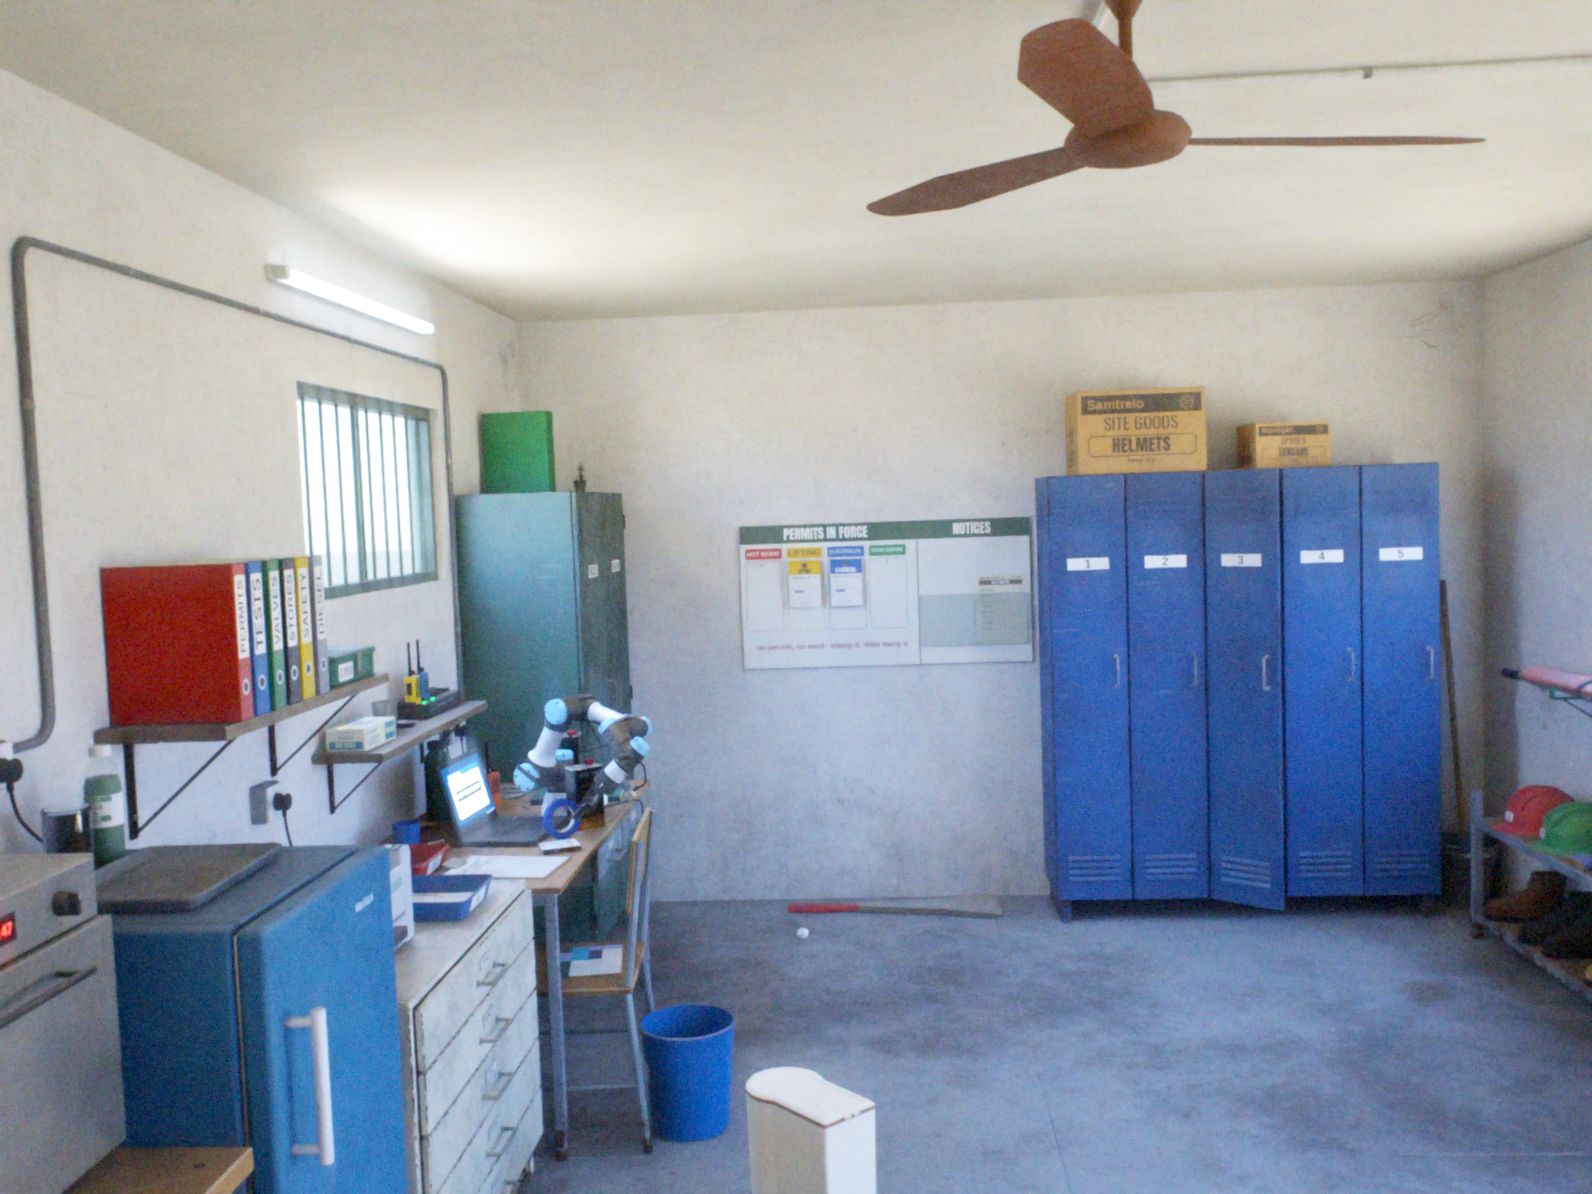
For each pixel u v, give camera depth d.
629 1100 4.091
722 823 6.128
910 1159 3.663
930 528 5.967
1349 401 5.835
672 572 6.068
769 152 3.289
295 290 3.742
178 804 3.045
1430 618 5.433
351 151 3.149
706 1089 3.796
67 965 1.888
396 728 4.161
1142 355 5.877
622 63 2.598
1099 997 4.795
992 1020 4.618
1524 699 5.509
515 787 4.983
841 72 2.699
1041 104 2.967
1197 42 2.594
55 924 1.881
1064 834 5.582
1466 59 2.757
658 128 3.048
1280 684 5.307
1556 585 5.218
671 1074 3.782
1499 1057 4.178
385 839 4.254
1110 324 5.877
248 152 3.126
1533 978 4.830
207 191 3.264
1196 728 5.520
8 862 1.955
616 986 3.750
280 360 3.635
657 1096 3.820
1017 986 4.931
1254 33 2.554
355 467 4.234
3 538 2.468
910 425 5.959
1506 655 5.657
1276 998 4.727
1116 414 5.511
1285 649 5.477
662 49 2.527
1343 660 5.465
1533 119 3.234
